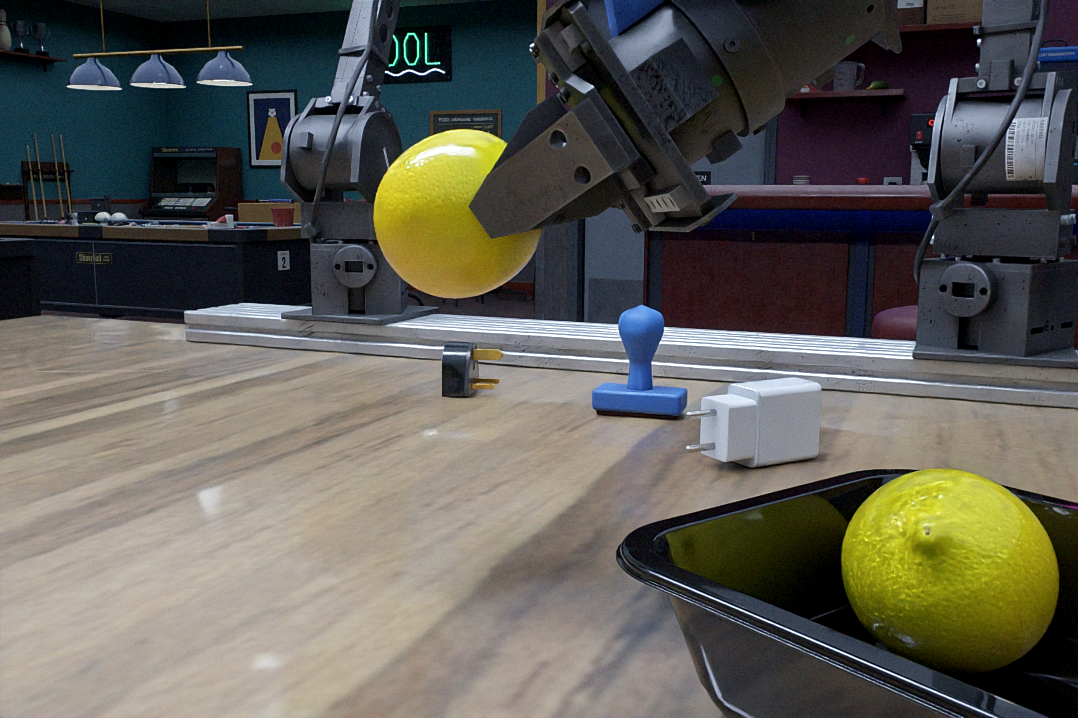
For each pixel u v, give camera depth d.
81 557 0.436
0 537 0.460
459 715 0.306
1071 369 0.744
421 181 0.376
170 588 0.402
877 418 0.712
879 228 2.946
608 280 5.767
